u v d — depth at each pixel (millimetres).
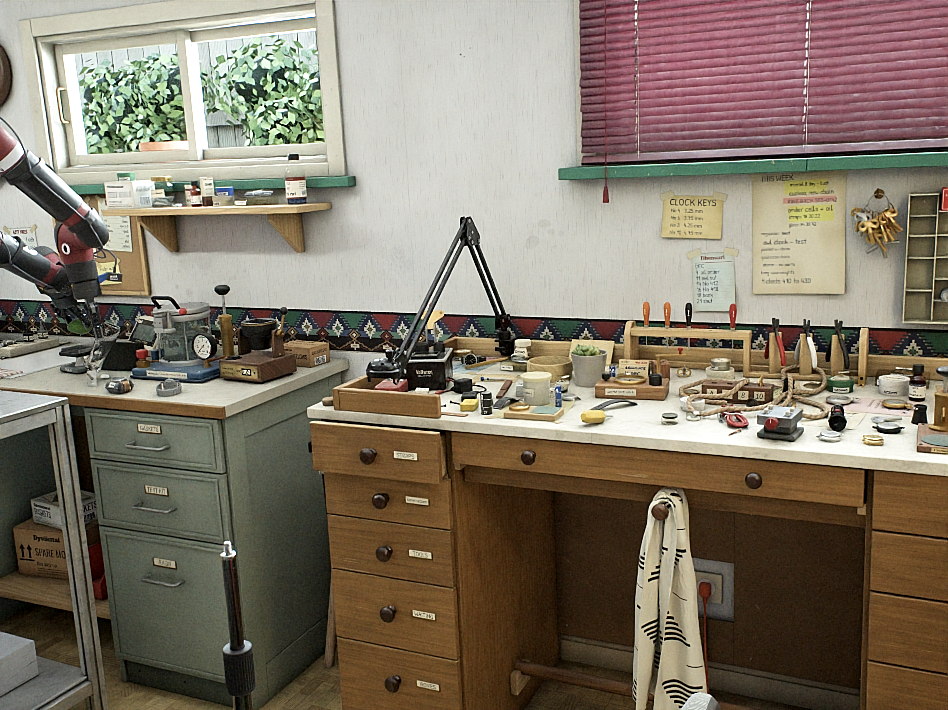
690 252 2452
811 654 2517
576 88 2482
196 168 3060
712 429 1941
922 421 1907
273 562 2705
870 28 2140
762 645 2569
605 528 2696
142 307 3294
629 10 2351
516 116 2579
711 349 2452
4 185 3453
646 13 2338
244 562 2582
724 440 1866
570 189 2556
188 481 2553
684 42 2311
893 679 1808
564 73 2499
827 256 2314
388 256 2837
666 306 2407
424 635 2256
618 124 2419
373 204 2823
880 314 2293
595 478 1987
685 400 2086
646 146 2401
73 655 3027
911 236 2197
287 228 2873
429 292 2256
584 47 2418
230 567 1285
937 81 2106
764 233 2366
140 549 2683
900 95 2141
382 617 2253
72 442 2494
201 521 2563
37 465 3379
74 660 2996
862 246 2279
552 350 2641
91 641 2587
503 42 2553
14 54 3303
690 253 2453
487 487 2319
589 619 2777
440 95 2661
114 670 2924
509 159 2612
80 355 2919
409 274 2819
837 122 2204
